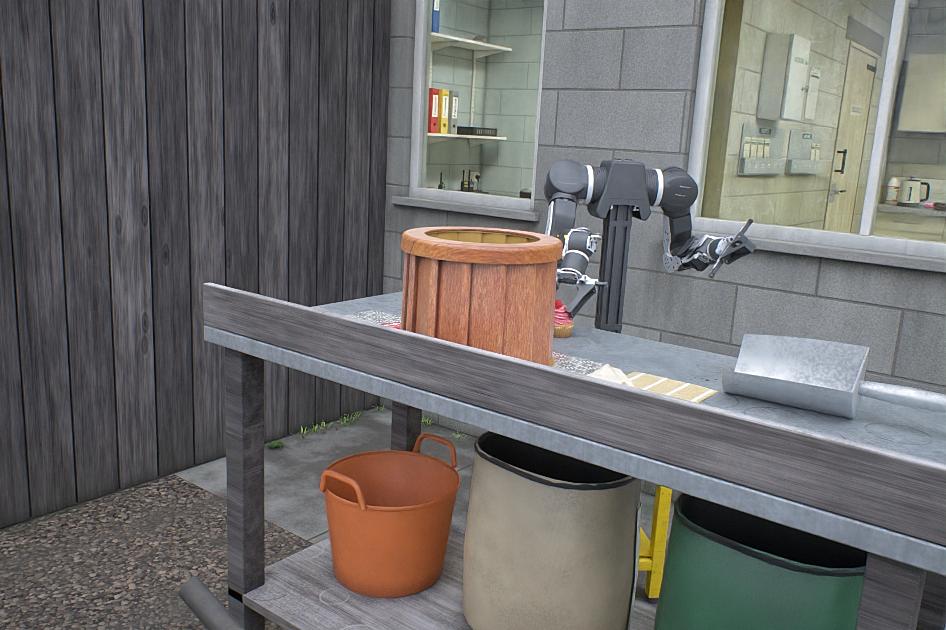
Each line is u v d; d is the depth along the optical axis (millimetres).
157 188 2767
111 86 2581
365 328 1416
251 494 1782
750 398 1411
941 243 2404
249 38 2954
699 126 2785
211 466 3085
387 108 3573
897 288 2439
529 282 1412
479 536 1622
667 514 2262
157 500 2788
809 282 2592
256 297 1591
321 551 2018
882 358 2492
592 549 1500
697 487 1075
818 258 2565
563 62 3019
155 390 2904
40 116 2426
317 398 3536
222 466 3091
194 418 3047
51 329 2561
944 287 2364
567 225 2098
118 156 2638
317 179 3333
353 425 3596
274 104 3091
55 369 2593
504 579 1579
